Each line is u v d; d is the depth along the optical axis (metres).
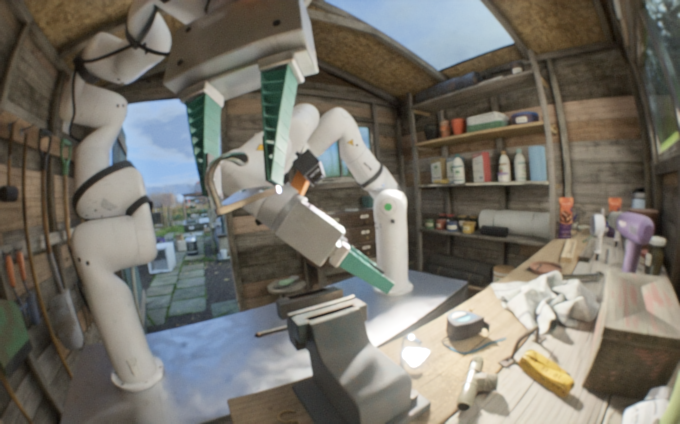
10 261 0.339
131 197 0.369
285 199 0.361
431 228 2.116
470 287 1.751
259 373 0.409
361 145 0.751
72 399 0.195
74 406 0.183
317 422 0.234
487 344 0.354
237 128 1.865
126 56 0.262
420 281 0.834
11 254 0.369
